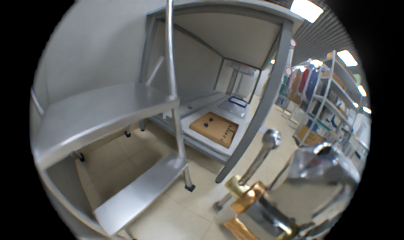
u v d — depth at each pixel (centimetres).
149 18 40.0
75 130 8.2
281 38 20.0
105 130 12.9
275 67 25.2
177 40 71.7
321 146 12.4
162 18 39.0
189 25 53.9
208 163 68.1
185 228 28.2
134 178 43.0
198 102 105.1
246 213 18.6
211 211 38.4
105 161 42.4
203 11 28.9
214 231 28.3
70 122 8.5
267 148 21.1
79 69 22.3
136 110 18.9
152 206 33.7
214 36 68.4
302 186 9.0
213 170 63.6
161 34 55.9
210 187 51.7
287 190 11.2
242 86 337.8
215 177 58.8
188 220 32.2
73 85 22.3
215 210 37.6
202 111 87.6
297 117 356.0
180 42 75.8
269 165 76.2
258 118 33.6
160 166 33.2
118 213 13.6
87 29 14.3
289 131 178.4
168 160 36.7
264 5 15.1
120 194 18.8
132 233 17.8
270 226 12.4
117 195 18.0
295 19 12.4
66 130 7.0
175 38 68.7
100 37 23.8
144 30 43.6
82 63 22.5
